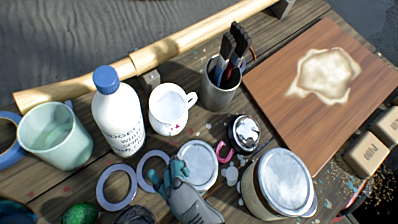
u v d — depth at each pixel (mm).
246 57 683
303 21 798
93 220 413
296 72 671
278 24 772
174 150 518
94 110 348
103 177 464
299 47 719
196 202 293
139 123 405
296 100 625
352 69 712
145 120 538
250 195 445
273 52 711
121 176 475
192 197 294
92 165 475
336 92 661
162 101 546
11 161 447
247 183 456
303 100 629
